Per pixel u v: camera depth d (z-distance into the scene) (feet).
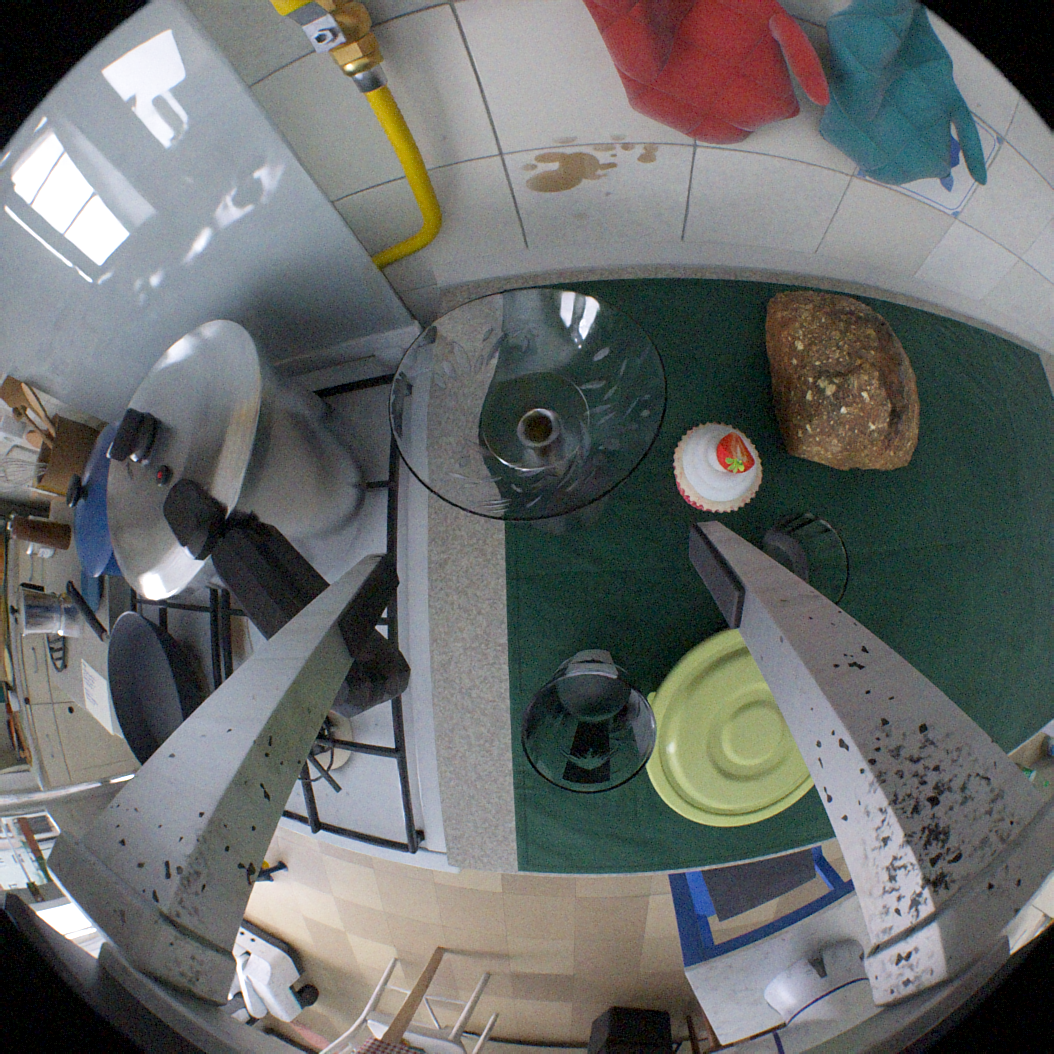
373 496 1.436
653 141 0.734
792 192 0.803
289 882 4.004
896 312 1.047
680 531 1.086
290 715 0.195
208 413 0.718
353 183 0.824
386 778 1.289
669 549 1.085
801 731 0.169
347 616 0.272
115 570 1.115
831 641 0.181
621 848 0.979
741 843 0.921
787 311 0.936
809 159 0.657
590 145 0.771
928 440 0.981
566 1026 3.044
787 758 0.842
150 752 1.257
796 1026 0.595
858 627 0.185
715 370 1.129
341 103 0.546
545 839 1.017
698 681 0.920
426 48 0.439
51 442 1.208
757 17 0.219
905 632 0.926
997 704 0.779
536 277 1.266
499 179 0.888
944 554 0.927
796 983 0.932
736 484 0.903
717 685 0.903
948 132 0.229
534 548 1.140
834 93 0.352
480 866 1.030
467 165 0.828
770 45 0.282
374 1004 2.511
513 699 1.092
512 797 1.053
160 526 0.700
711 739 0.893
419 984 2.765
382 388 1.495
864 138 0.425
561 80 0.563
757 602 0.229
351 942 3.732
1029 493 0.846
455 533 1.183
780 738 0.853
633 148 0.766
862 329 0.784
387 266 1.206
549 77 0.554
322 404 1.148
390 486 1.302
